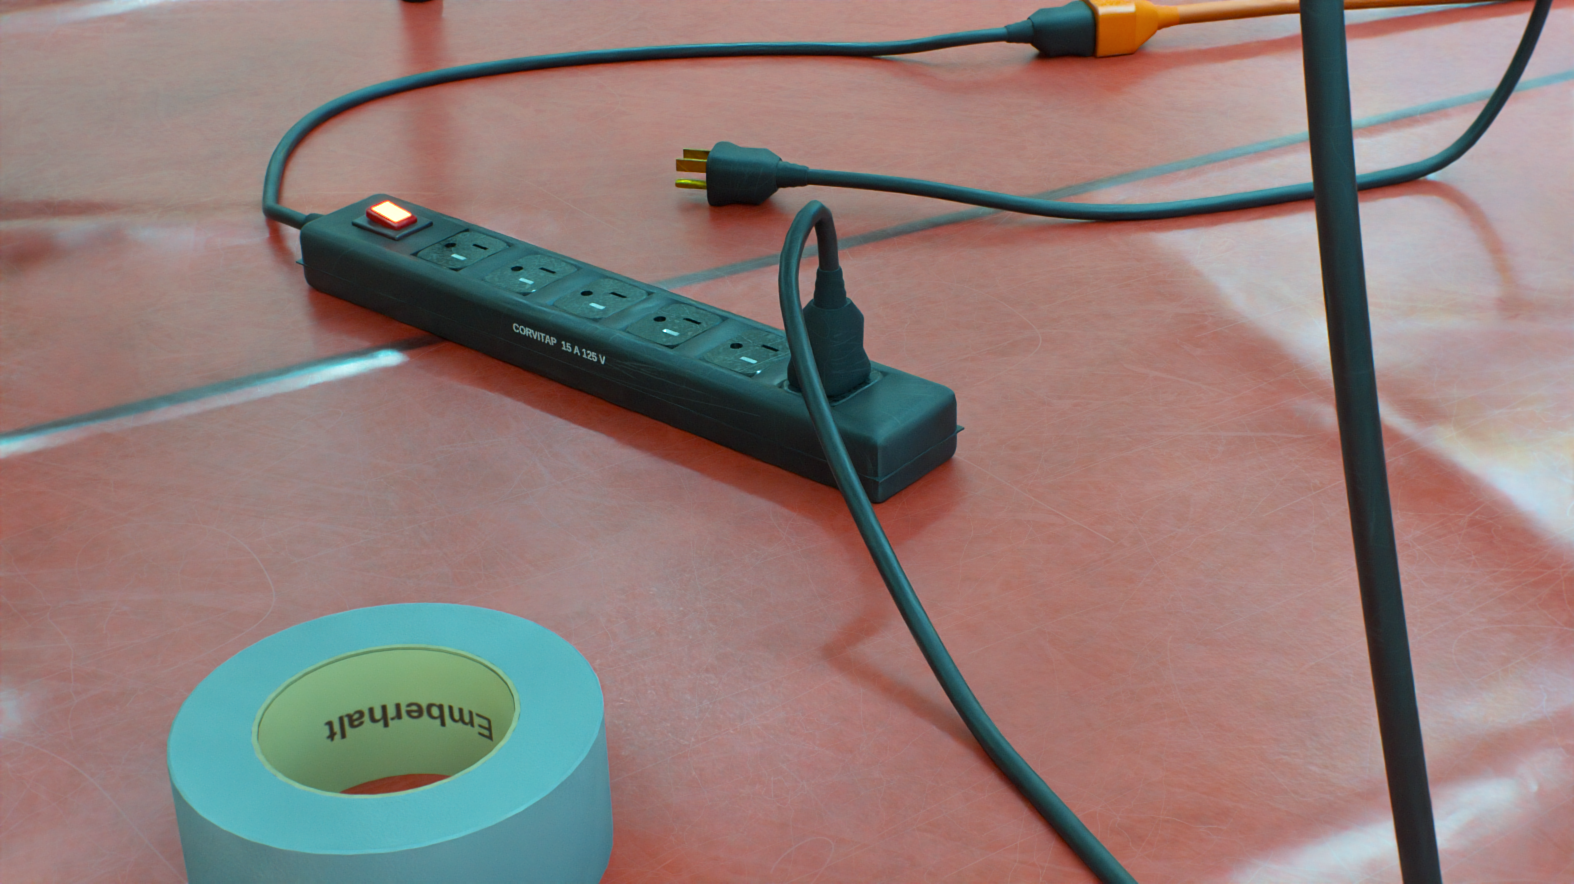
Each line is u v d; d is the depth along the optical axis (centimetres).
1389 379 101.1
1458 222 114.4
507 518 93.7
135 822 78.0
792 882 74.3
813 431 94.0
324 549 92.2
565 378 102.6
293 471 97.5
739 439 97.0
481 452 98.3
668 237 115.9
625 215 118.3
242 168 125.1
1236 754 79.2
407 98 133.0
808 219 91.0
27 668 85.9
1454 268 110.1
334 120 130.5
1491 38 135.4
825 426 86.5
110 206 121.4
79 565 91.8
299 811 70.3
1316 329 105.3
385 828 69.5
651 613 87.6
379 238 109.4
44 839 77.4
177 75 137.3
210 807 70.6
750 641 85.8
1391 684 47.2
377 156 125.9
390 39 141.3
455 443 99.1
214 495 96.0
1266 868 74.1
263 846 69.2
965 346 105.0
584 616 87.6
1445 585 87.4
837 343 94.1
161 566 91.5
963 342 105.4
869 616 87.0
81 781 80.0
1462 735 79.6
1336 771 78.2
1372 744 79.4
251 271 114.2
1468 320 105.5
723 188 118.1
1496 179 118.6
